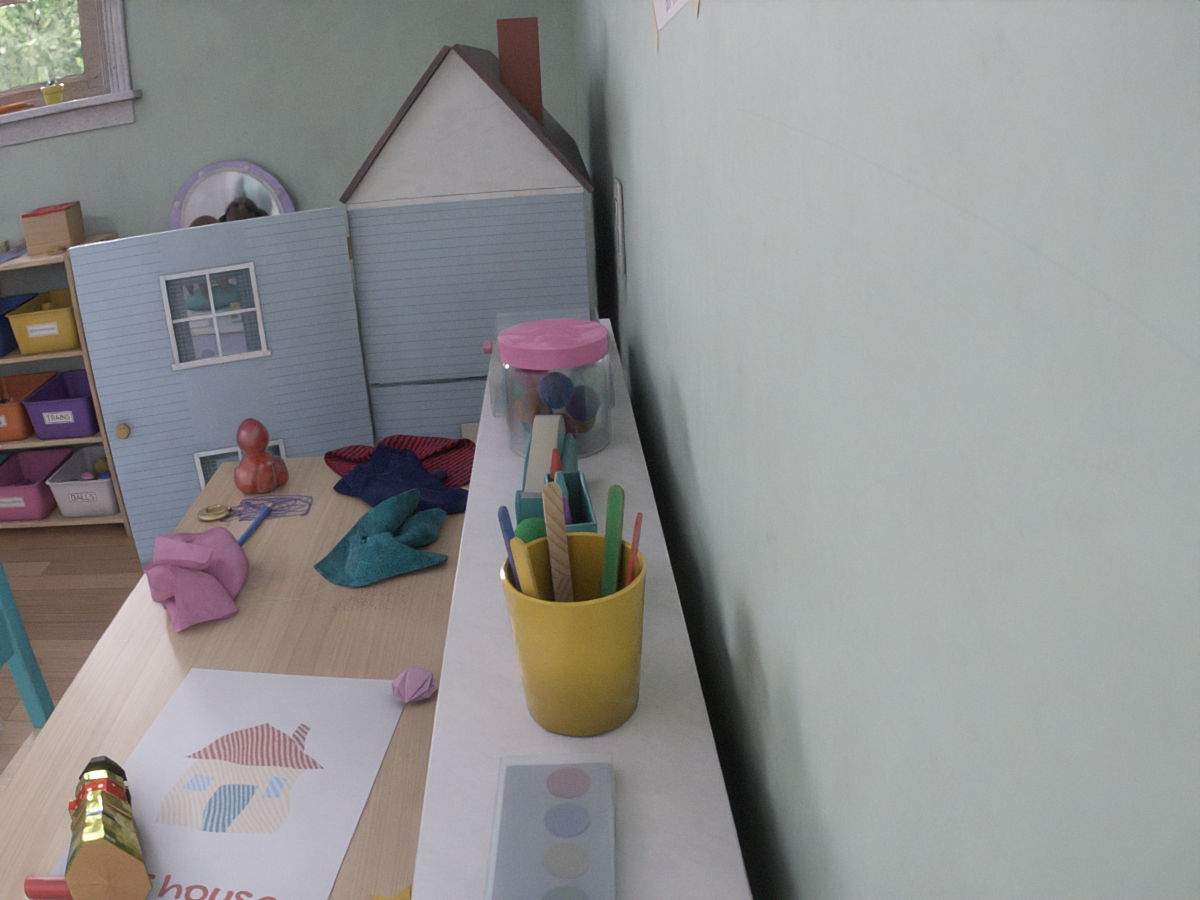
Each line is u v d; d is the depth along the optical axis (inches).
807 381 13.24
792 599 14.99
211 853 23.65
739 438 18.88
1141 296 5.09
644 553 25.54
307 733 28.65
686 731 18.69
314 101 99.51
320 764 27.28
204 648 33.16
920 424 8.98
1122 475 5.45
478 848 15.91
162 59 96.08
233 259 48.83
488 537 26.77
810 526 13.59
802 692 14.57
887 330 9.74
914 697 9.46
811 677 13.94
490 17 97.45
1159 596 5.06
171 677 31.44
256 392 51.79
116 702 29.99
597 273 79.43
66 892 21.27
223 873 22.98
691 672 20.53
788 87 12.83
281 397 52.34
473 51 53.86
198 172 99.69
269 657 32.63
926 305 8.59
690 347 25.19
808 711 14.21
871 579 10.81
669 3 23.74
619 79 42.23
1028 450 6.74
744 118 15.98
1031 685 6.79
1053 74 5.77
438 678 31.35
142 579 37.96
